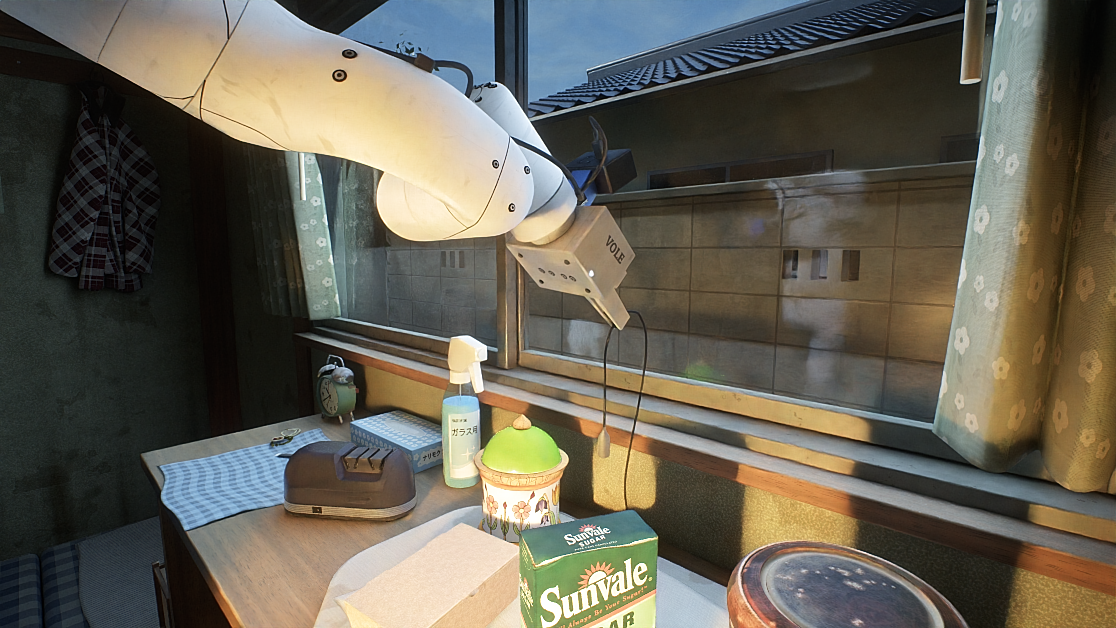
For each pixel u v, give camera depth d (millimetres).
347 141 291
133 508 1951
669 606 519
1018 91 378
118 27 235
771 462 575
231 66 264
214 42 256
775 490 550
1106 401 358
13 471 1687
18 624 1353
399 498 743
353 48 297
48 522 1764
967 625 199
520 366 983
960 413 449
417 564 494
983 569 467
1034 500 439
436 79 315
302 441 1062
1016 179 379
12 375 1670
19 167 1641
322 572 623
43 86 1665
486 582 469
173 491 828
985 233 421
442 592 453
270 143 299
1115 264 342
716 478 651
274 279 1465
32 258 1684
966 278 449
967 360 441
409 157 301
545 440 617
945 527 446
